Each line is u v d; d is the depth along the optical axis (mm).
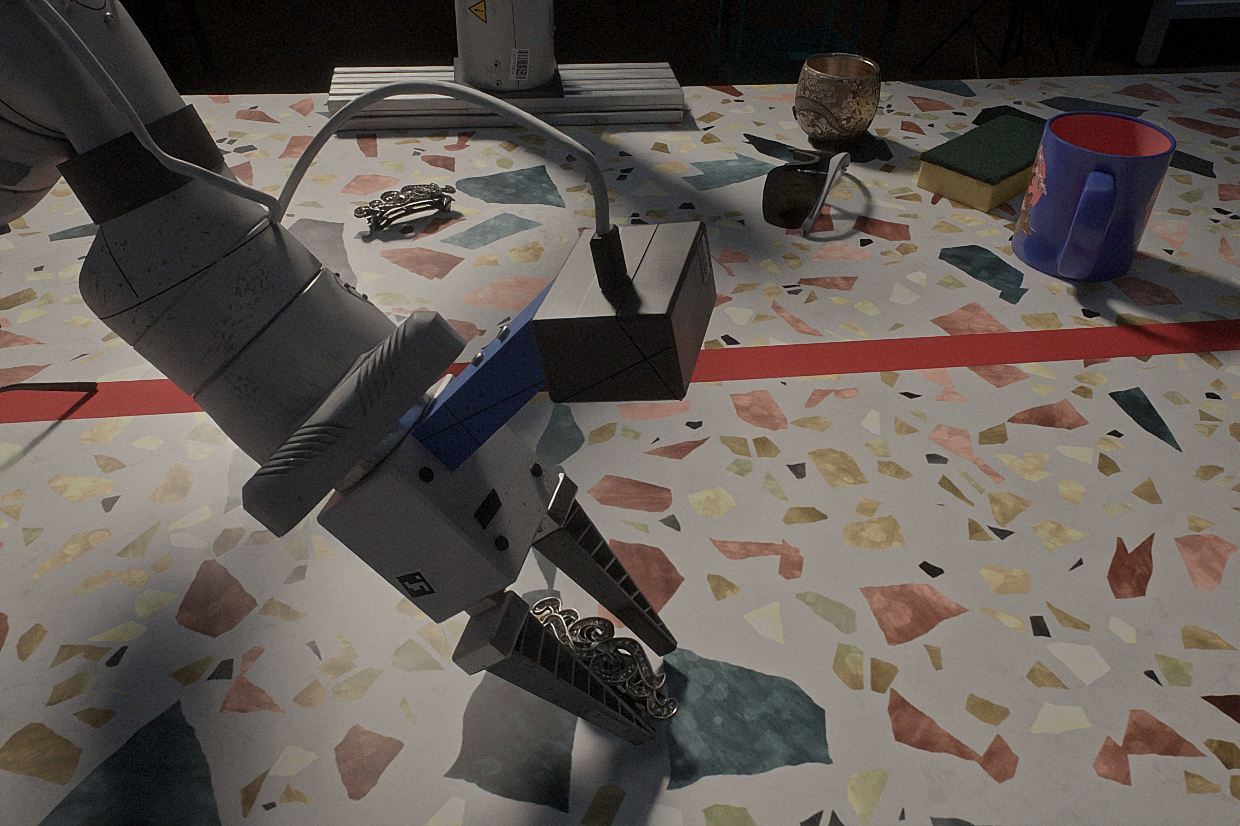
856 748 457
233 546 544
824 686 483
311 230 826
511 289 763
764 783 441
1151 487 604
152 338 363
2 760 441
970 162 893
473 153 955
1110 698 483
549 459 608
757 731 462
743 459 613
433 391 422
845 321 740
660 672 486
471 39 964
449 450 394
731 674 487
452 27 3928
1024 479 606
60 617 503
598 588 474
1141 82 1157
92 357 678
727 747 455
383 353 343
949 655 500
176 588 520
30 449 602
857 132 973
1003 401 668
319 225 834
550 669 418
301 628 502
